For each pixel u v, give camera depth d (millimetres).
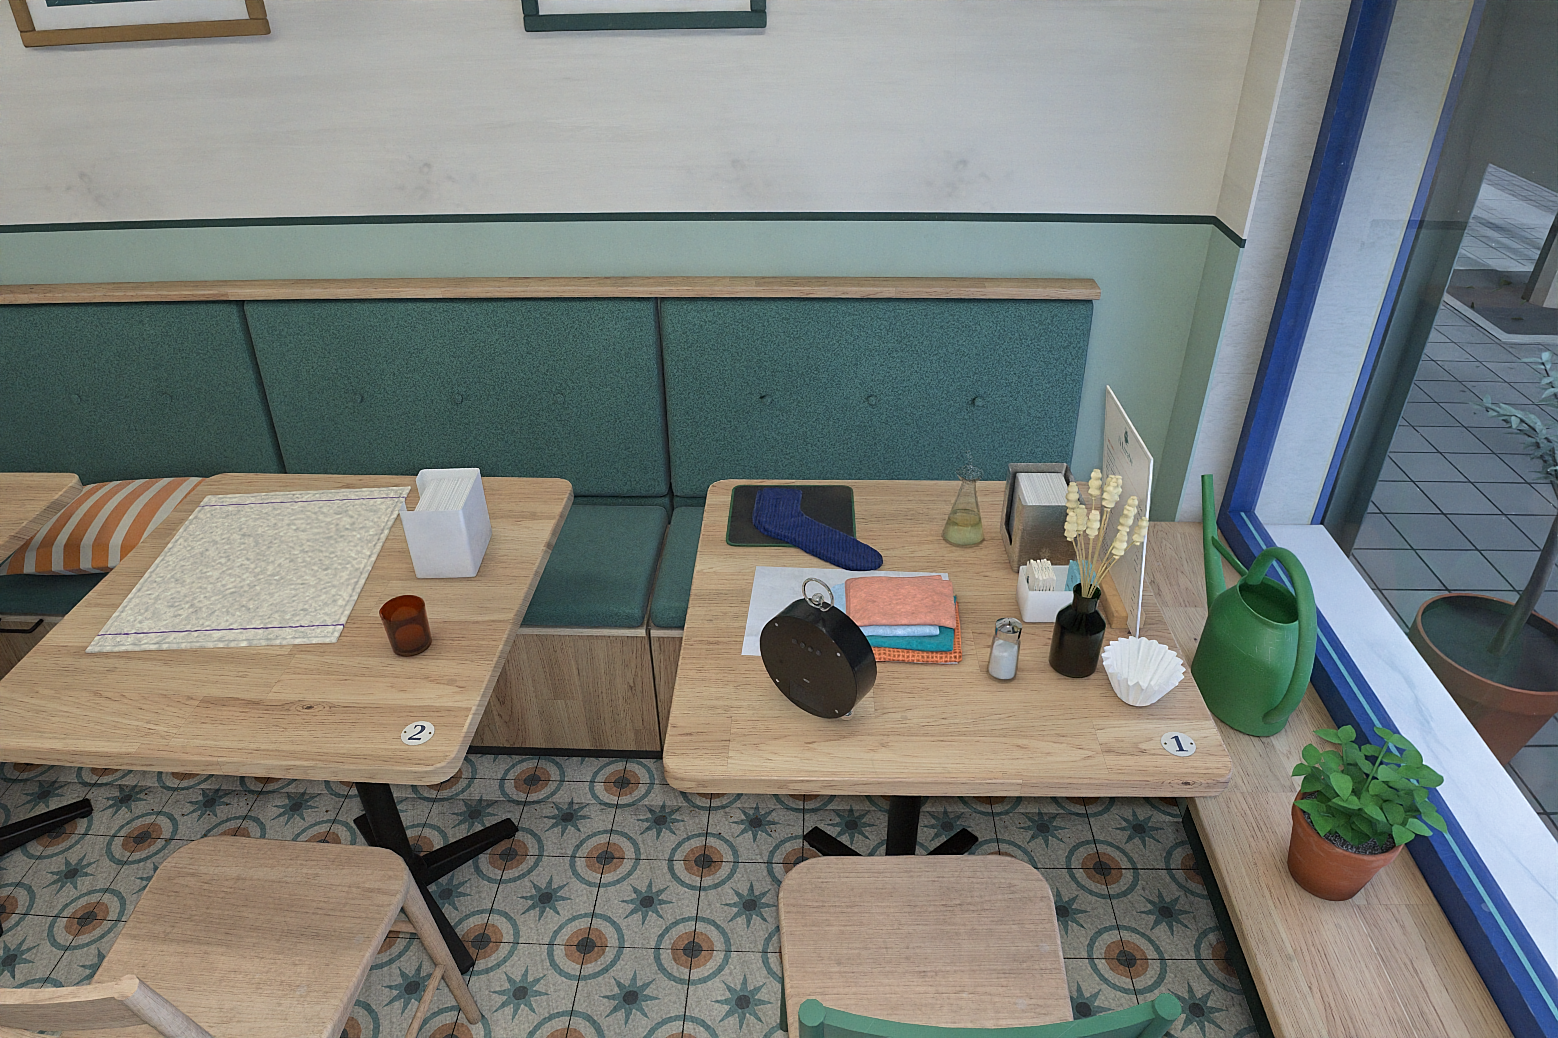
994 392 2041
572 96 1824
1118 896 1875
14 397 2133
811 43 1759
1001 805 2070
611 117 1843
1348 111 1604
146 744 1216
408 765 1187
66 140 1894
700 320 1992
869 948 1291
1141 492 1249
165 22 1762
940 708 1262
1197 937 1795
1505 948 1186
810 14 1732
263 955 1283
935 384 2038
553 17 1730
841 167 1878
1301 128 1661
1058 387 2029
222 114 1860
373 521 1643
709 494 1710
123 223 1986
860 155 1865
